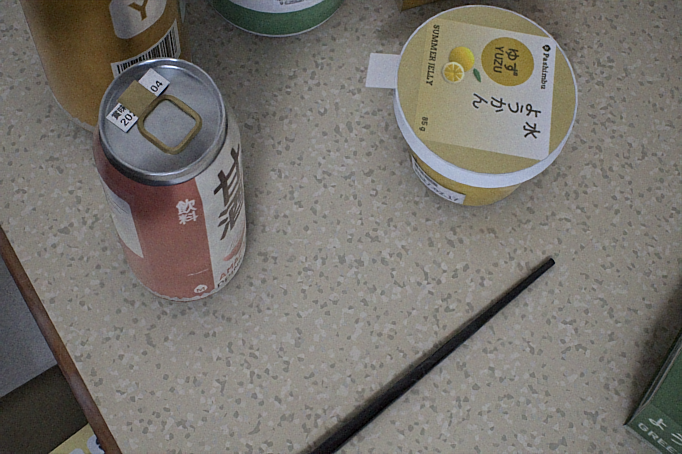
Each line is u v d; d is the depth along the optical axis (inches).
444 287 18.85
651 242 19.43
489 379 18.18
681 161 20.17
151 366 17.97
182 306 18.45
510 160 17.60
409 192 19.60
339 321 18.48
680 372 17.01
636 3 21.67
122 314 18.33
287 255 18.95
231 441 17.51
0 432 27.06
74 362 17.95
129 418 17.59
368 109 20.30
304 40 20.88
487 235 19.32
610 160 20.10
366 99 20.39
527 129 17.86
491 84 18.20
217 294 18.58
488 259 19.12
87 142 19.69
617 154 20.17
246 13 20.18
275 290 18.66
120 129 14.84
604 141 20.27
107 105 15.00
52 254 18.73
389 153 19.92
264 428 17.63
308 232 19.16
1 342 37.26
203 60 20.57
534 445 17.75
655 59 21.12
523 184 19.79
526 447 17.72
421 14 21.29
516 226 19.42
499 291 18.87
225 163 15.10
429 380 18.12
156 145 14.73
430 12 21.32
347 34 20.99
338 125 20.12
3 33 20.59
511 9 21.45
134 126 14.87
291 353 18.20
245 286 18.66
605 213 19.63
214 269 17.22
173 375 17.93
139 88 15.09
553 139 17.81
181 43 18.37
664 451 17.65
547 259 19.18
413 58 18.34
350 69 20.66
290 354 18.19
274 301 18.58
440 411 17.91
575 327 18.66
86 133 19.77
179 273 16.88
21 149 19.56
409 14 21.27
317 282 18.77
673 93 20.81
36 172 19.38
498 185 17.77
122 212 15.44
